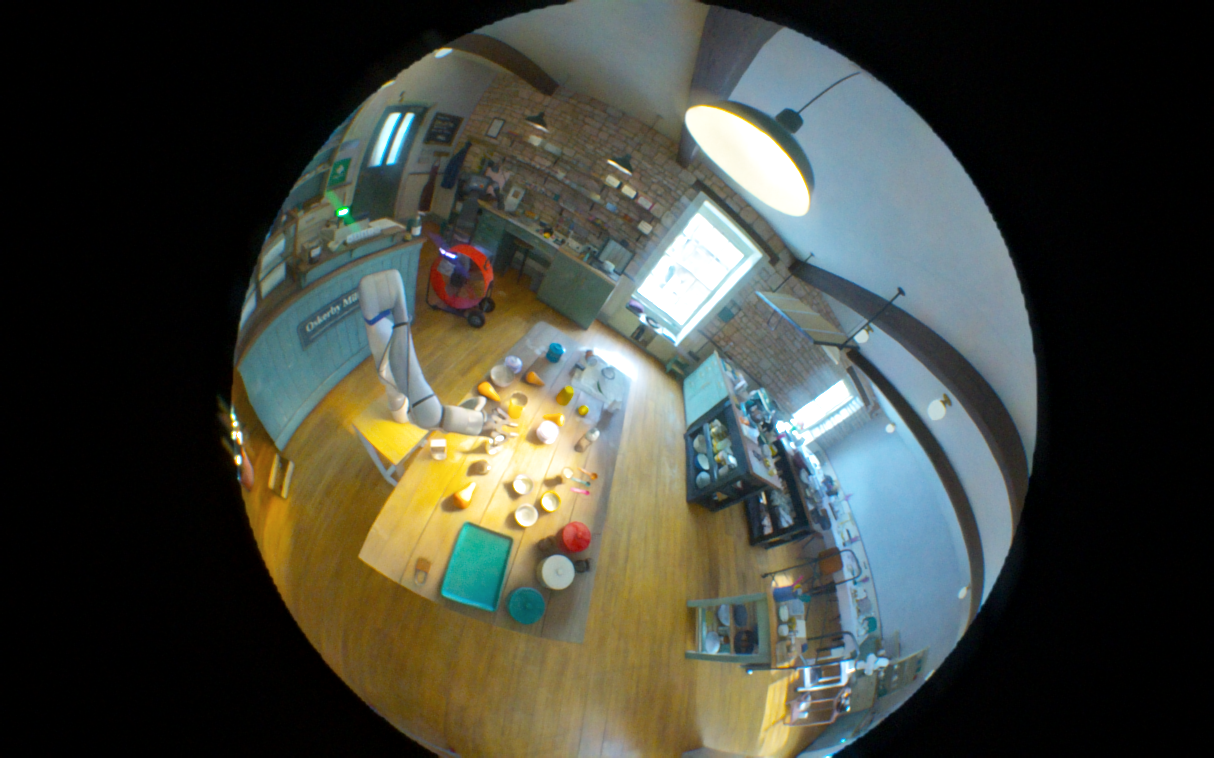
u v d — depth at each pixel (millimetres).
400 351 388
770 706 1182
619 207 2834
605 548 1749
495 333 2395
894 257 920
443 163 2084
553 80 1362
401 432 742
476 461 885
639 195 2699
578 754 476
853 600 2172
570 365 1624
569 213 2925
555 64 913
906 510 3025
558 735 576
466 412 571
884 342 2084
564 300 3203
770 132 248
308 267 388
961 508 1052
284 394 489
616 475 2281
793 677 1580
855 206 902
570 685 913
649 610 1579
